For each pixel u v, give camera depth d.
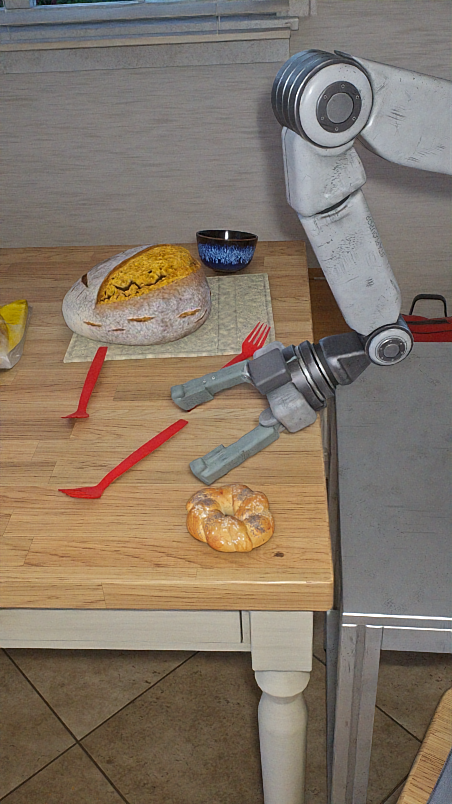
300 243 1.408
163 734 1.429
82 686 1.526
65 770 1.379
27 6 1.782
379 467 0.935
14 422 0.965
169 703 1.483
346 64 0.582
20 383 1.043
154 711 1.470
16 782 1.365
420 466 0.932
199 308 1.092
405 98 0.617
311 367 0.751
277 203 1.956
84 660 1.578
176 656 1.575
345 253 0.681
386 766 1.355
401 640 0.764
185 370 1.050
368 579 0.784
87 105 1.851
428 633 0.754
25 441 0.929
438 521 0.850
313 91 0.582
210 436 0.918
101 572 0.741
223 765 1.372
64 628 0.830
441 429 0.993
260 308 1.186
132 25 1.708
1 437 0.939
